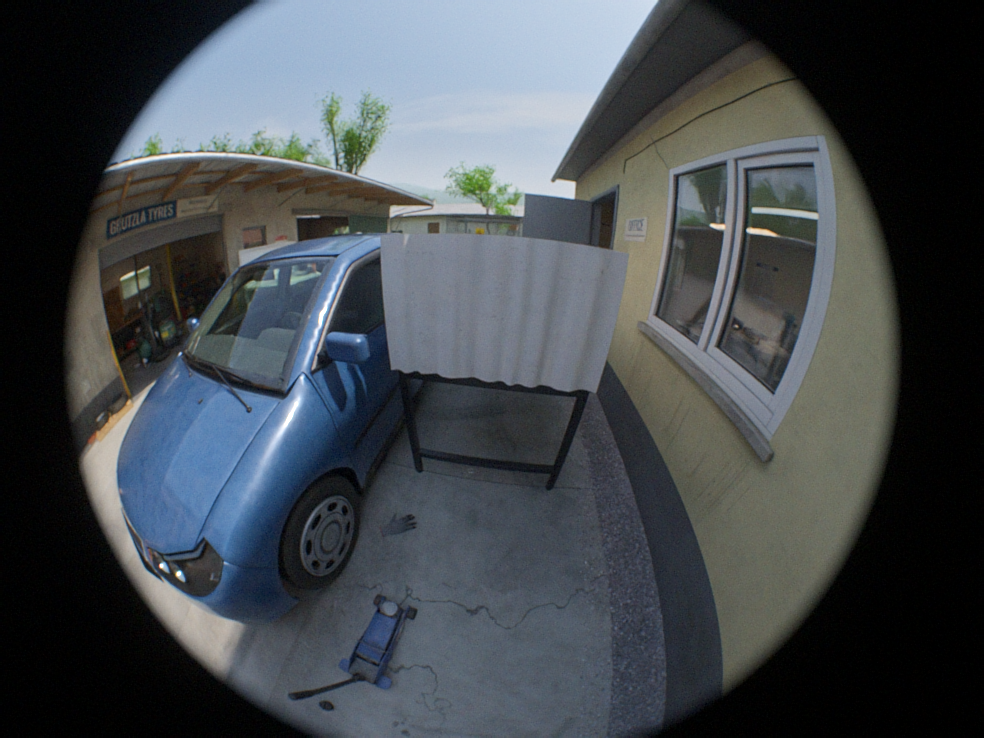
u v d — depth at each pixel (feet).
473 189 39.942
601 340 2.907
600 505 4.116
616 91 2.733
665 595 1.966
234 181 8.054
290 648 0.970
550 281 2.656
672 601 1.743
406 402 3.913
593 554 3.153
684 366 3.250
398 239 2.657
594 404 7.225
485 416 6.619
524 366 3.208
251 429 1.861
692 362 3.192
